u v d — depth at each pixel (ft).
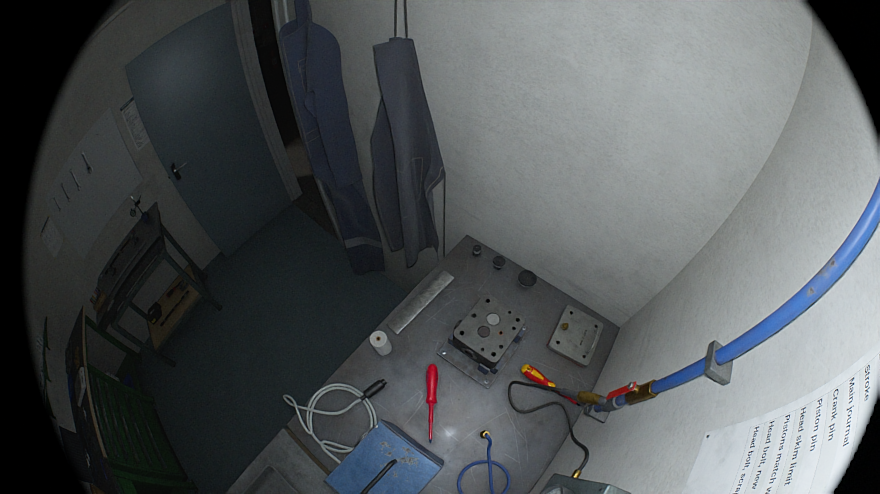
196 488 2.671
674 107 1.131
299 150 9.472
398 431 1.767
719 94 0.851
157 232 3.207
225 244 6.156
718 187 1.222
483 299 2.424
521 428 2.128
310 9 1.805
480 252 3.155
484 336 2.237
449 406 2.232
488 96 1.924
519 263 3.136
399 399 2.241
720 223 1.346
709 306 1.149
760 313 0.659
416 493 1.408
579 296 2.862
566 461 1.696
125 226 3.130
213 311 5.463
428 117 2.271
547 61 1.450
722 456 0.455
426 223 3.706
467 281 2.953
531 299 2.860
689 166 1.304
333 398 2.186
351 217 4.608
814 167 0.359
